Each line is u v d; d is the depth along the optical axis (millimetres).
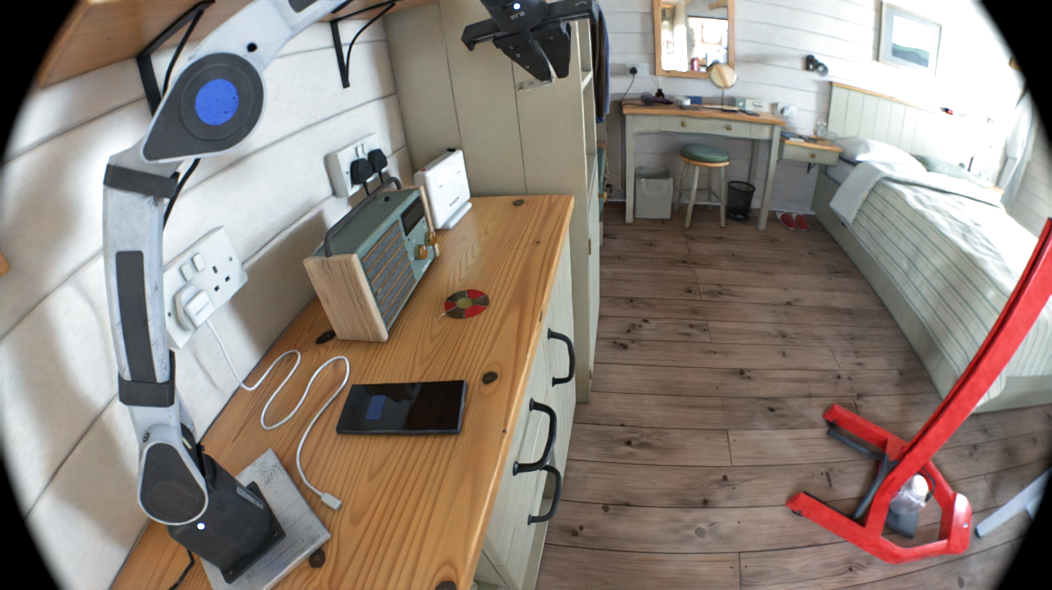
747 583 791
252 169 475
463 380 447
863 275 1799
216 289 412
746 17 1778
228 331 459
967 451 826
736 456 1125
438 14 699
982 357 481
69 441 205
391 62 785
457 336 525
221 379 444
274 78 475
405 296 579
